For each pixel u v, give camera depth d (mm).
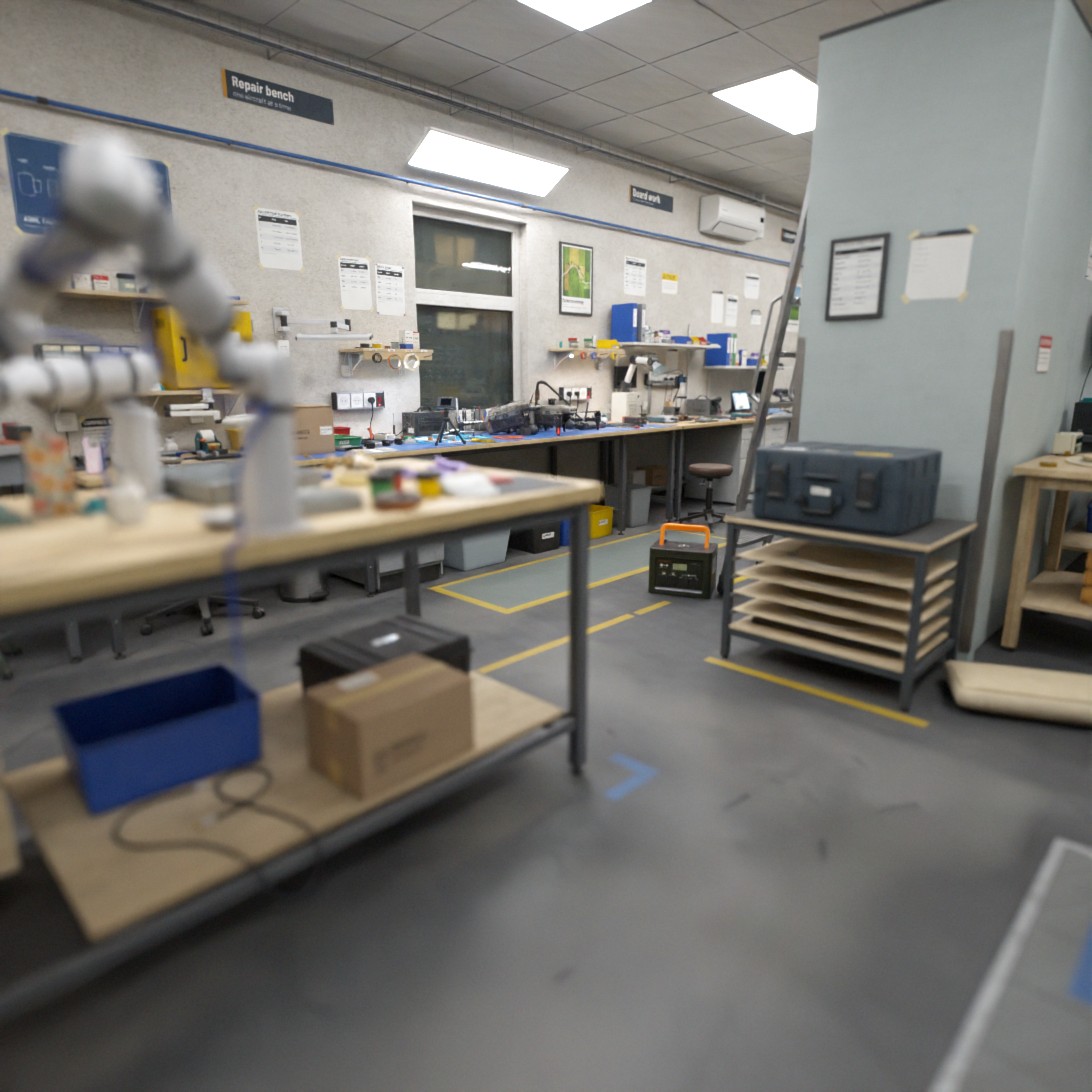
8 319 1070
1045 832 1879
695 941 1524
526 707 2145
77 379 1447
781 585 3049
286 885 1696
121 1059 1266
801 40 3969
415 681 1839
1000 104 2531
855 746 2316
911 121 2728
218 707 2048
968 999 1380
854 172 2895
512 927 1564
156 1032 1318
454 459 5108
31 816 1624
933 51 2643
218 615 3611
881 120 2798
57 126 3230
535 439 4525
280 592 3858
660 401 6710
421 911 1612
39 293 1016
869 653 2681
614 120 5201
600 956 1485
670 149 5887
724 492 6556
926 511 2667
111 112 3364
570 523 2003
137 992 1404
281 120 3911
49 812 1639
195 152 3639
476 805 2008
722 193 6892
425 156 4387
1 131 3096
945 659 2895
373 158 4321
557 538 4926
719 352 6946
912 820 1932
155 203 989
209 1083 1222
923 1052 1272
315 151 4068
